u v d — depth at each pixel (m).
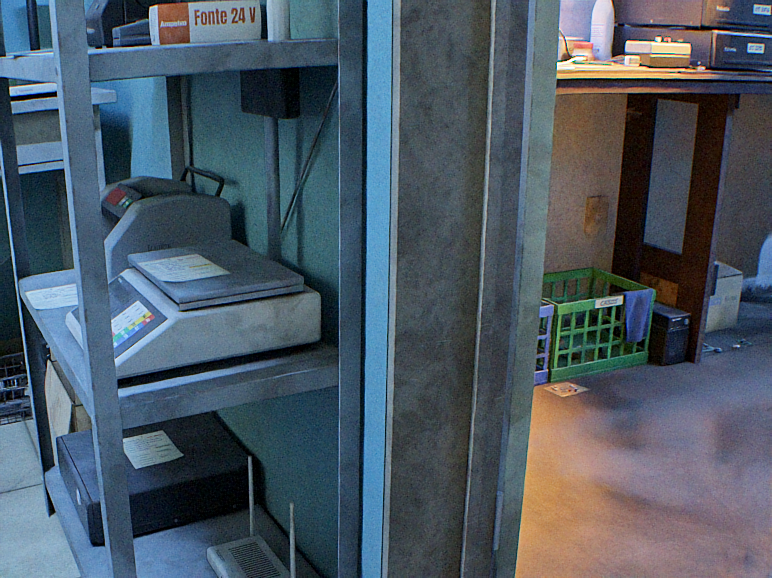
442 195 1.127
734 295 2.949
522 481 1.357
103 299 1.088
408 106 1.062
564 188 2.812
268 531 1.699
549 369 2.575
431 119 1.080
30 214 2.803
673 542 1.789
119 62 0.991
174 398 1.180
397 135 1.074
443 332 1.208
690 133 2.930
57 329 1.470
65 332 1.453
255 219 1.566
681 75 2.197
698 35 2.260
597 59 2.510
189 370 1.263
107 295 1.088
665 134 2.889
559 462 2.131
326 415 1.434
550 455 2.166
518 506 1.375
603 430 2.282
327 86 1.216
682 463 2.099
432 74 1.057
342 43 1.078
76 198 1.029
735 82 2.285
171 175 1.852
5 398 2.546
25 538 1.927
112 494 1.194
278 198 1.341
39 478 2.181
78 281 1.082
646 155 2.702
